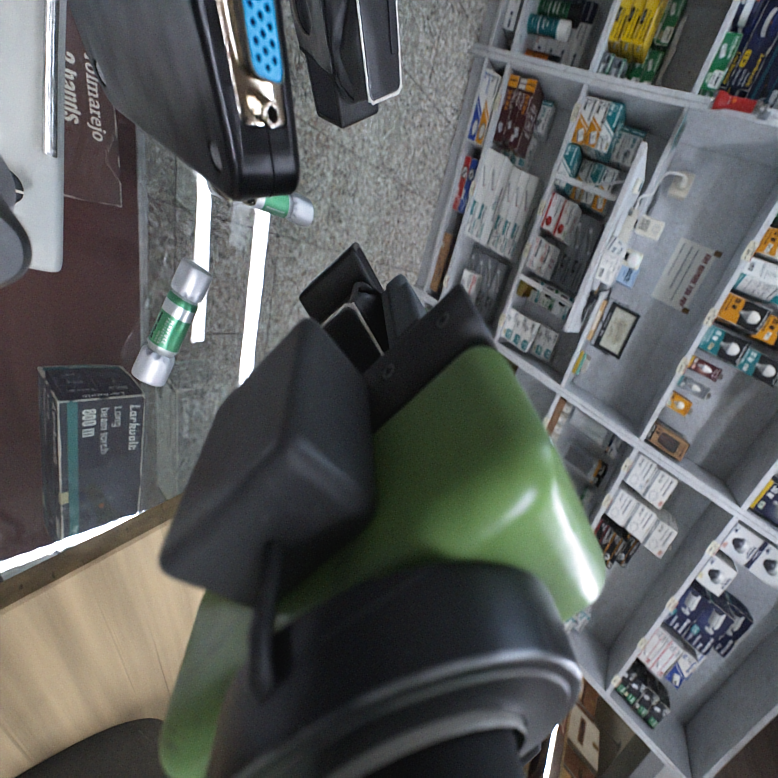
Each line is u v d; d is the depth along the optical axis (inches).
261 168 3.57
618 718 160.59
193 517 2.03
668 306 57.16
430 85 55.97
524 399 2.28
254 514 1.99
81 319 19.89
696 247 54.26
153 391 40.48
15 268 3.37
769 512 47.89
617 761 77.57
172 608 8.89
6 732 6.90
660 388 57.49
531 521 2.00
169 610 8.84
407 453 2.47
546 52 60.29
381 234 60.37
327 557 2.38
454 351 2.86
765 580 48.79
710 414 55.94
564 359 67.51
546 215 58.52
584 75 51.93
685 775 56.87
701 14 51.16
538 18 56.00
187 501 2.22
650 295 58.34
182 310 6.40
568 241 60.15
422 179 63.29
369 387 3.36
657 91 47.54
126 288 20.85
